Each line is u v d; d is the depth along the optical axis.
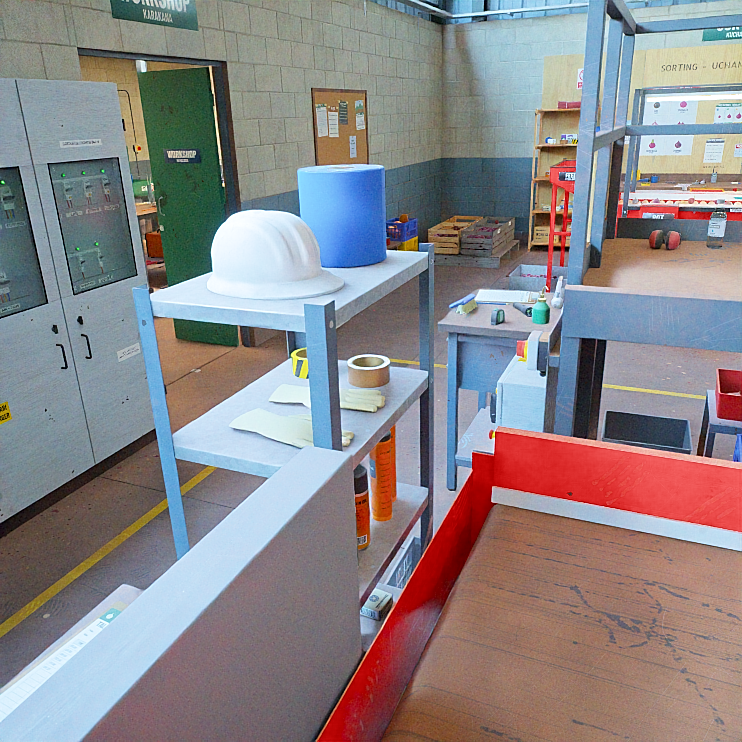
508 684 1.142
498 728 1.061
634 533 1.535
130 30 3.945
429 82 8.671
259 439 1.336
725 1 7.560
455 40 8.850
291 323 1.111
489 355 3.083
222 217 5.196
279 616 0.862
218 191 5.128
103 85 3.286
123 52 3.970
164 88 5.020
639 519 1.525
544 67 8.517
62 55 3.537
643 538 1.516
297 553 0.888
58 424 3.279
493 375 3.110
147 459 3.794
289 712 0.923
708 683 1.131
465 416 4.199
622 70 2.978
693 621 1.268
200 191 5.202
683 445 3.400
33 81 2.930
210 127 4.962
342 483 0.998
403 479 3.499
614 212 3.196
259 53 5.159
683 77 7.955
